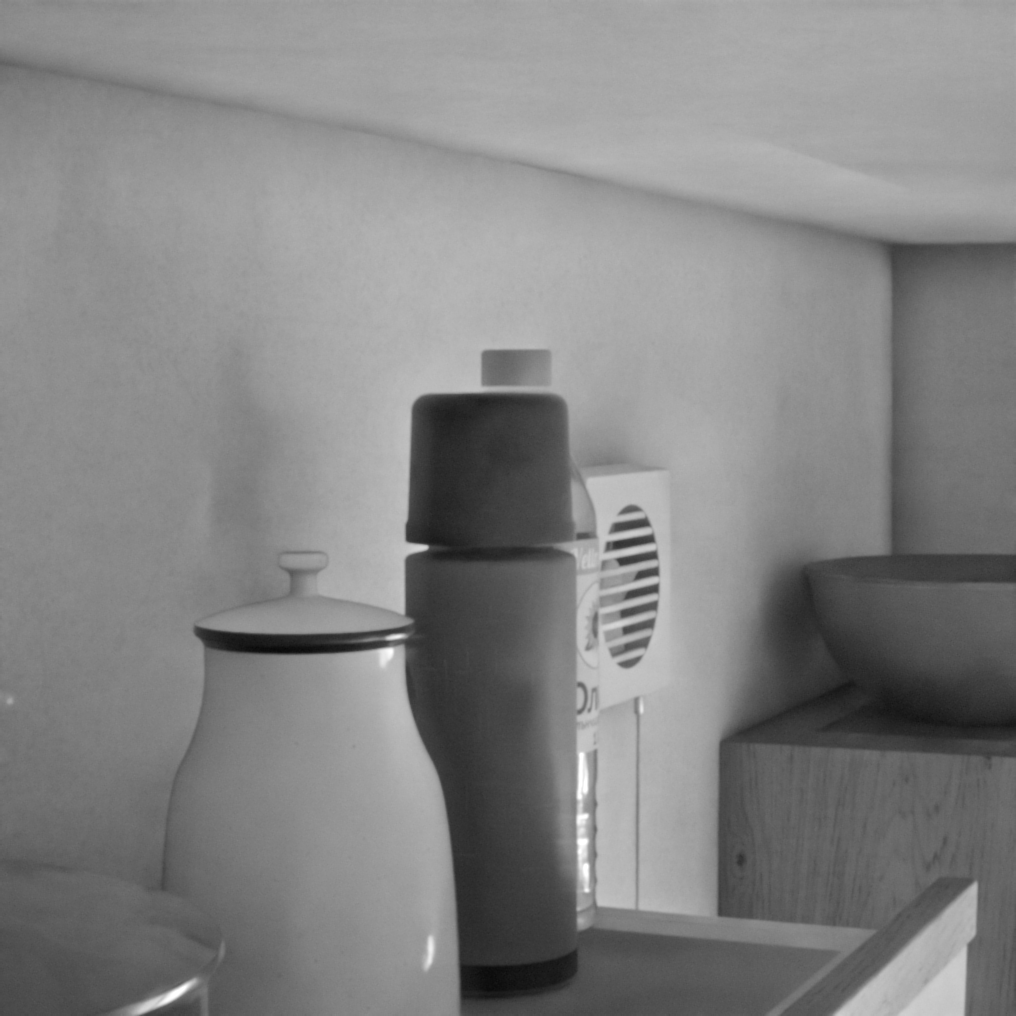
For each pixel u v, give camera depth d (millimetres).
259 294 1046
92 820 929
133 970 537
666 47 842
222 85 941
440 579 954
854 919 1620
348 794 756
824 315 1886
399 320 1176
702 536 1615
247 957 751
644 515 1421
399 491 1181
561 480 965
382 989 757
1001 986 1576
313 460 1096
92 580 927
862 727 1708
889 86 948
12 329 872
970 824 1580
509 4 743
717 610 1648
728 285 1657
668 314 1542
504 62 883
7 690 874
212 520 1013
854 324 1972
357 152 1129
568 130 1129
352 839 754
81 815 921
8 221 867
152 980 535
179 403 985
